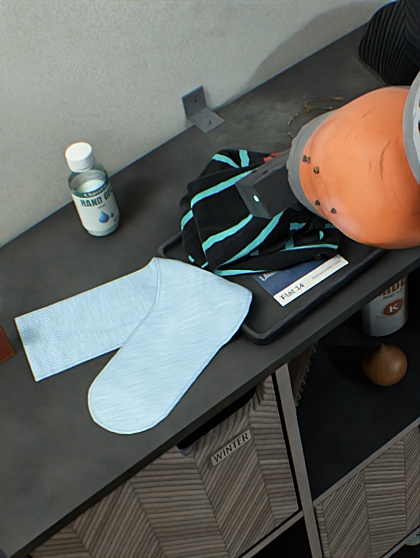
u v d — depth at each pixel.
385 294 1.402
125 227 1.189
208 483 1.142
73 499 1.002
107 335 1.102
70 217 1.203
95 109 1.174
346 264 1.132
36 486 1.012
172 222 1.188
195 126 1.274
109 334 1.103
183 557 1.208
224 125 1.271
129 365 1.079
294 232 1.134
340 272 1.128
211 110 1.285
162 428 1.040
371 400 1.423
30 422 1.052
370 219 0.824
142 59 1.174
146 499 1.077
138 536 1.111
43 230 1.195
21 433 1.046
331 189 0.844
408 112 0.702
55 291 1.144
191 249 1.144
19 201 1.183
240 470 1.171
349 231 0.860
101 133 1.204
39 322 1.119
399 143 0.800
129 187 1.223
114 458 1.024
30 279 1.156
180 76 1.231
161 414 1.046
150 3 1.129
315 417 1.414
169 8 1.151
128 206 1.207
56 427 1.047
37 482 1.014
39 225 1.200
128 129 1.229
